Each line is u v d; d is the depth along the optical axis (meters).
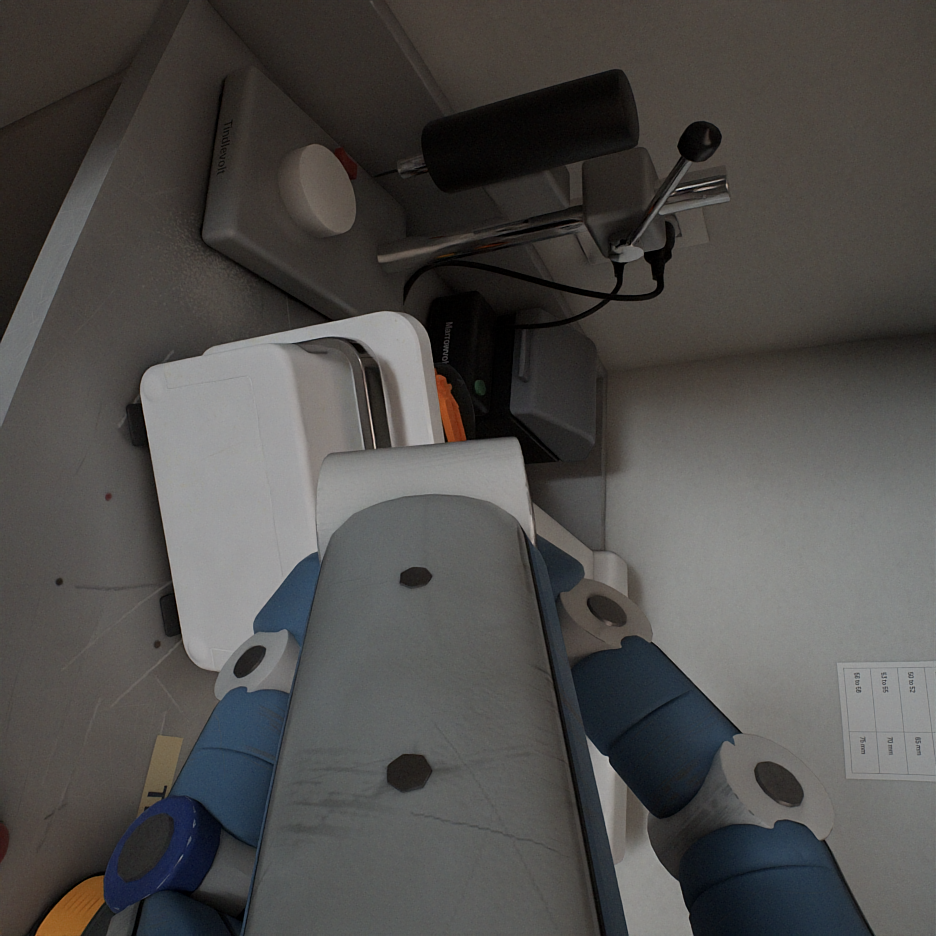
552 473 0.898
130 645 0.369
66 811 0.324
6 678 0.307
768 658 0.731
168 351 0.411
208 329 0.441
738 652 0.745
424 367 0.342
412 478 0.060
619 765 0.100
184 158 0.436
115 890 0.091
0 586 0.311
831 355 0.838
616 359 0.920
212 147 0.459
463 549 0.050
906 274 0.706
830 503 0.770
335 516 0.059
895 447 0.765
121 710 0.360
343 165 0.525
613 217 0.470
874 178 0.589
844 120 0.536
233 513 0.354
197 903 0.088
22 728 0.311
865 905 0.609
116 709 0.357
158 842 0.093
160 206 0.416
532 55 0.511
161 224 0.415
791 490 0.792
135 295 0.394
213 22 0.467
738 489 0.817
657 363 0.922
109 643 0.358
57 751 0.324
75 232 0.368
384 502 0.057
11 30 0.516
